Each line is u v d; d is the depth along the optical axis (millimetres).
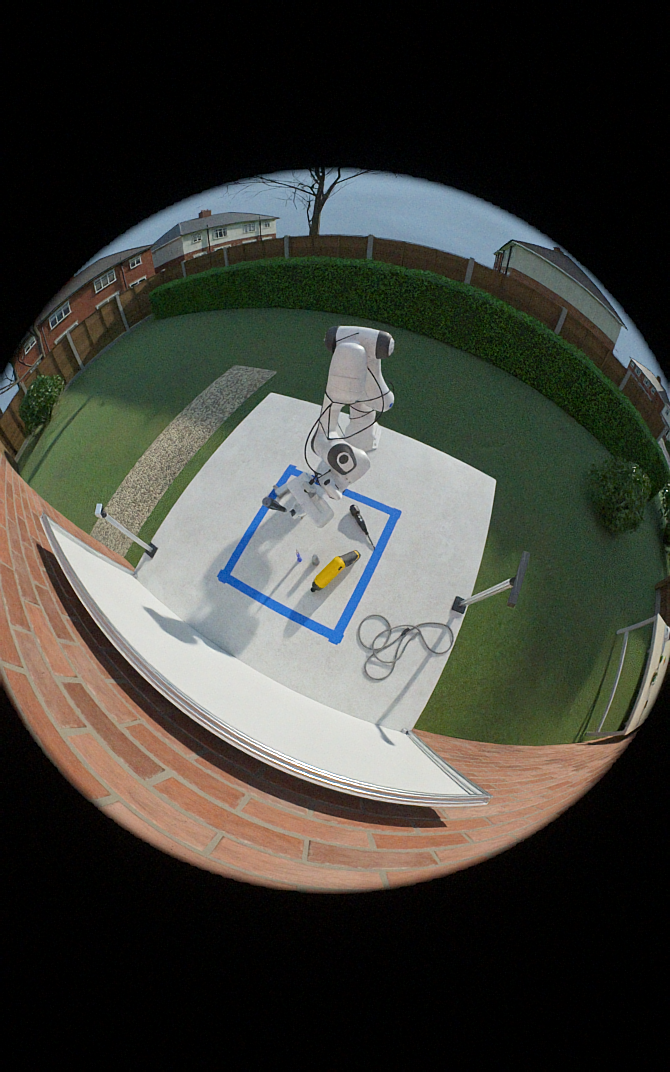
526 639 1572
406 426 2354
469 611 1687
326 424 871
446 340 3178
